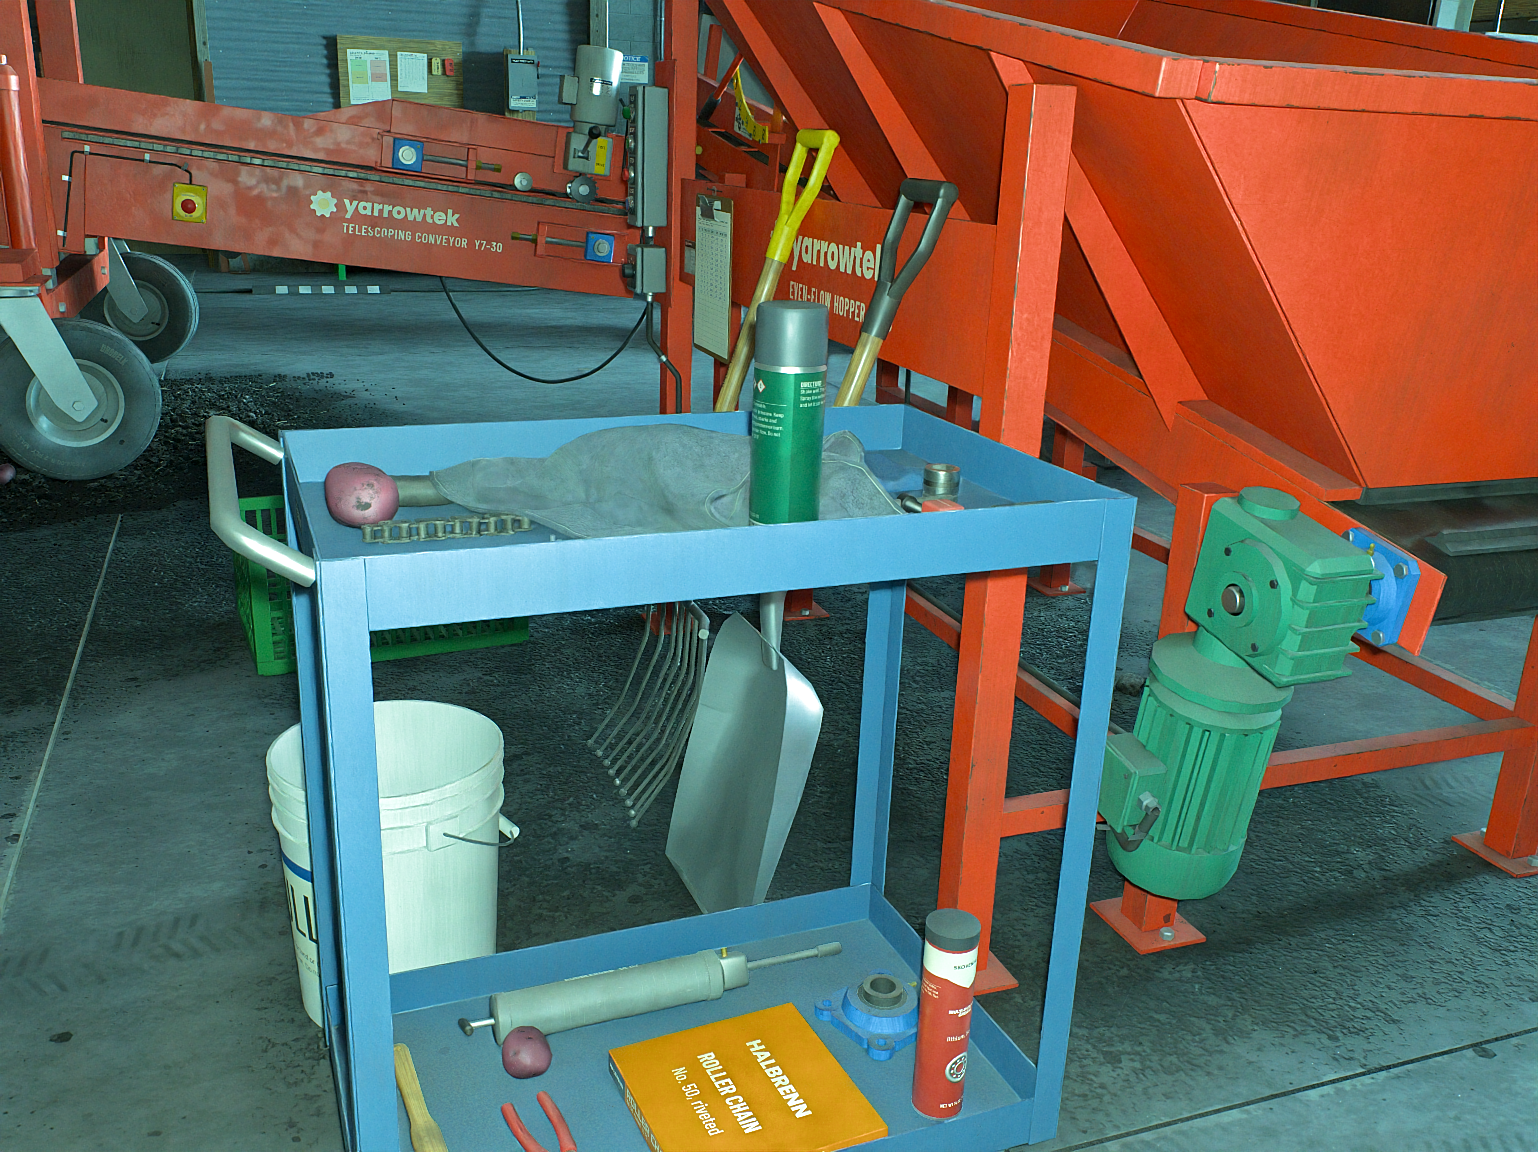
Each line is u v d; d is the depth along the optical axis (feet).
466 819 5.663
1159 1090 5.706
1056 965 4.580
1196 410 6.480
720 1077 4.921
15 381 10.669
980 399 20.843
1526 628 11.552
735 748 7.089
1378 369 5.455
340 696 3.336
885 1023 5.283
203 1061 5.653
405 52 33.563
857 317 6.905
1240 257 5.094
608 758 8.400
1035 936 6.780
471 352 23.265
